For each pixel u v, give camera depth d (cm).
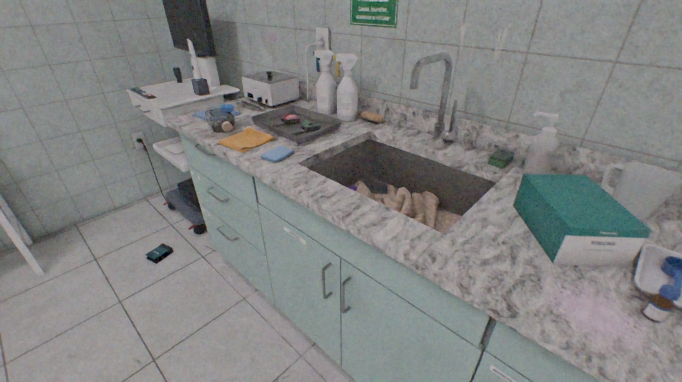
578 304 54.9
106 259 192.8
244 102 150.2
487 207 79.2
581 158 88.8
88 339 148.8
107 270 185.2
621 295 56.4
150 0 206.9
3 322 156.8
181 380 132.8
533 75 90.8
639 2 71.5
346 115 129.0
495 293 57.0
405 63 116.7
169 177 257.6
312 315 121.0
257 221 122.1
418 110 118.1
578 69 83.4
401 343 87.2
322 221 90.6
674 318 52.4
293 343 146.2
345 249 88.1
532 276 60.3
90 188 220.7
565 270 61.5
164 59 224.8
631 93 78.2
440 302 70.4
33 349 144.9
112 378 133.7
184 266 187.4
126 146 227.3
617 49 76.9
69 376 134.6
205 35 168.6
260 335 149.7
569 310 53.9
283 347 144.6
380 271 81.1
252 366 137.5
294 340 147.4
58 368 137.5
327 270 99.6
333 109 136.8
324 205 80.5
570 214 61.4
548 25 84.1
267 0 153.8
